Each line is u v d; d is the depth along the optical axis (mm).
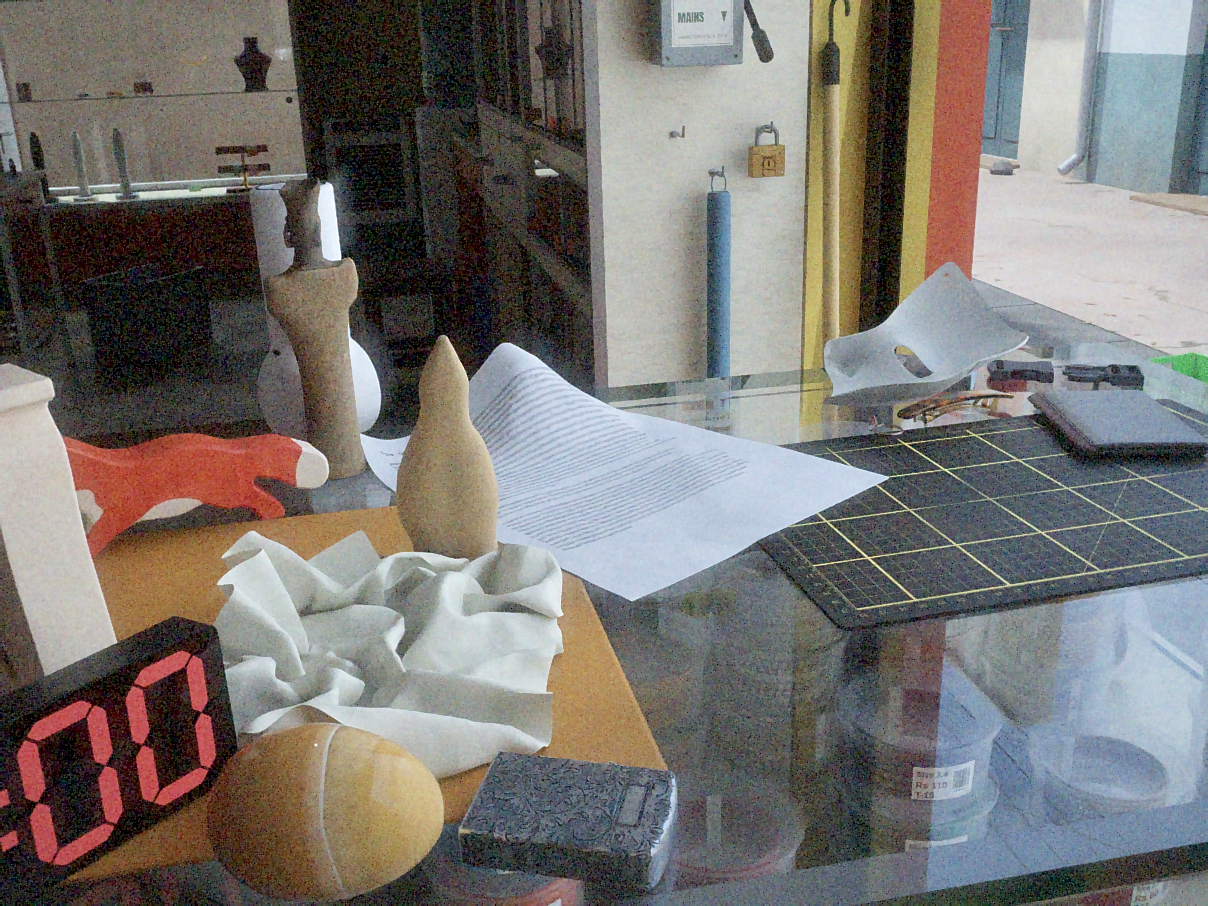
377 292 3970
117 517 641
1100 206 7711
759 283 1910
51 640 451
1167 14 7763
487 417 788
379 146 6446
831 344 903
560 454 771
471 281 3909
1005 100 9975
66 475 452
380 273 4033
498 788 414
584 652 532
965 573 593
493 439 773
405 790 373
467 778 446
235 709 458
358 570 584
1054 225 7102
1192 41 7615
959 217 1955
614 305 1873
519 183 2529
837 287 1889
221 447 663
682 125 1802
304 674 489
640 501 699
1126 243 6500
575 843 387
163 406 4220
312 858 361
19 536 442
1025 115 9491
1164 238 6602
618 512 685
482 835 393
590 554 630
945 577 589
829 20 1795
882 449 764
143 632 428
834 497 689
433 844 382
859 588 581
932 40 1849
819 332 1971
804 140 1849
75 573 459
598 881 390
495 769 424
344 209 6516
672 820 399
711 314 1867
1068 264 6025
